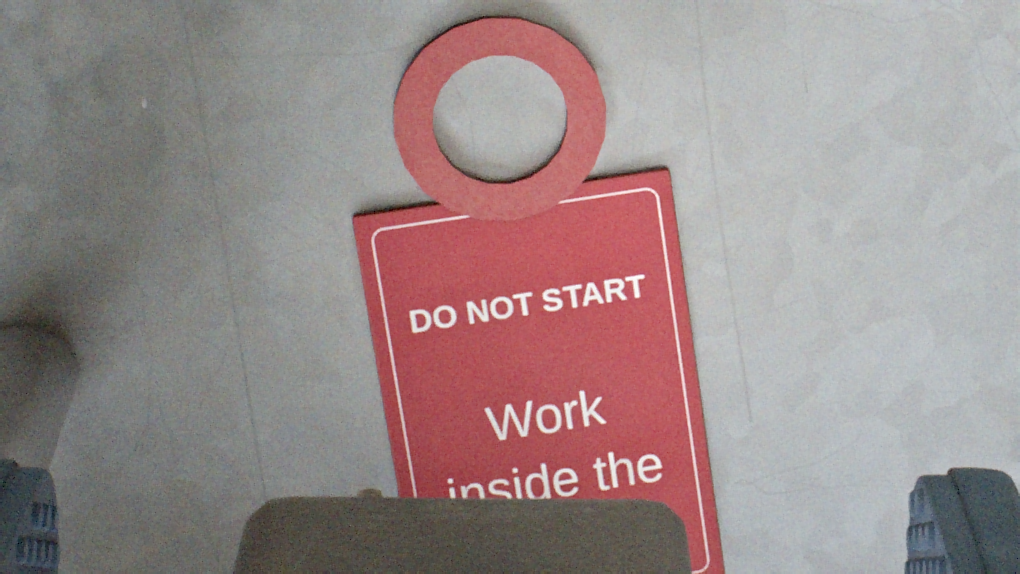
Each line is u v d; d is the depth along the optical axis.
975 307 0.435
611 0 0.413
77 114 0.402
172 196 0.407
